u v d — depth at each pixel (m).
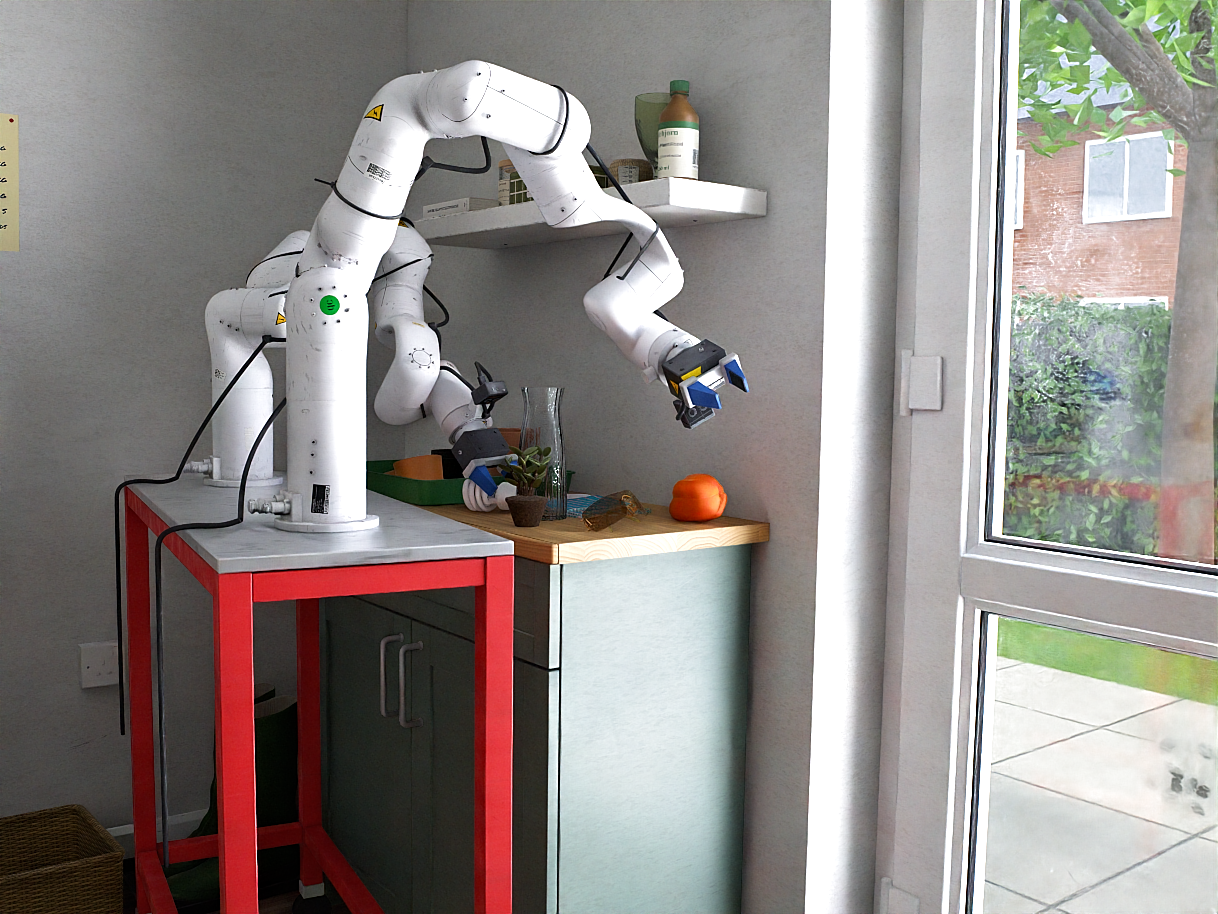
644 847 1.783
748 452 1.899
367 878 2.141
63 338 2.329
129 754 2.466
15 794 2.332
